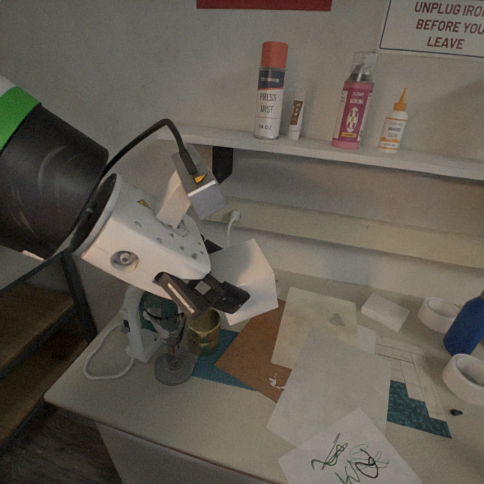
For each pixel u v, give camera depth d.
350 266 0.905
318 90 0.691
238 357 0.635
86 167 0.175
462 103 0.626
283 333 0.703
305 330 0.720
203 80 0.749
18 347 1.061
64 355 1.391
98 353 0.622
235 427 0.504
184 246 0.232
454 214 0.746
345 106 0.596
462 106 0.628
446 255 0.766
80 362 0.600
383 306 0.794
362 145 0.702
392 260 0.857
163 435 0.486
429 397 0.576
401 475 0.448
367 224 0.783
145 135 0.205
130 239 0.196
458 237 0.740
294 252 0.934
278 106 0.635
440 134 0.667
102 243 0.190
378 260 0.869
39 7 0.759
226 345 0.668
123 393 0.545
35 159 0.154
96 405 0.519
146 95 0.807
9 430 1.061
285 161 0.798
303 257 0.934
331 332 0.720
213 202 0.203
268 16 0.643
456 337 0.663
